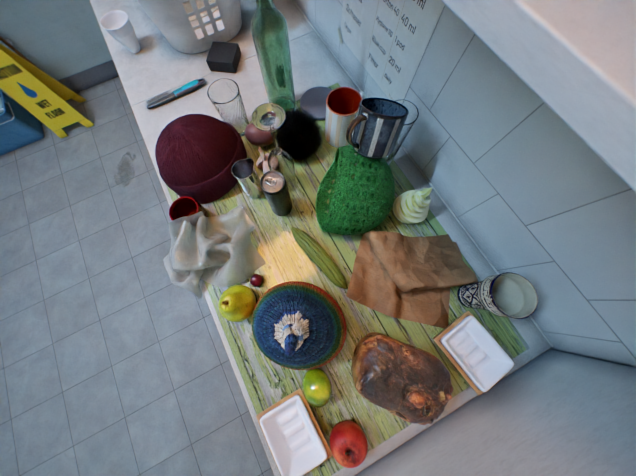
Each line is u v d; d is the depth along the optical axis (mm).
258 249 535
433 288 492
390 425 438
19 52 1507
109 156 1697
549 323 450
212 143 468
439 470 354
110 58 1784
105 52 1741
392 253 475
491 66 336
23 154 1719
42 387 1301
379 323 486
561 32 106
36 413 1267
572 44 104
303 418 423
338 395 453
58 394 1289
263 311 370
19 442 1233
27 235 1547
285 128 544
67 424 1250
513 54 124
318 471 421
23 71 1409
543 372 428
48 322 1394
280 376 464
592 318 373
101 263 1484
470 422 407
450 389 386
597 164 283
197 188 509
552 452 299
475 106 383
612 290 330
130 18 751
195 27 635
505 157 378
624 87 97
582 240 335
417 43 423
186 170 470
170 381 1294
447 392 380
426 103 469
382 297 480
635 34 105
